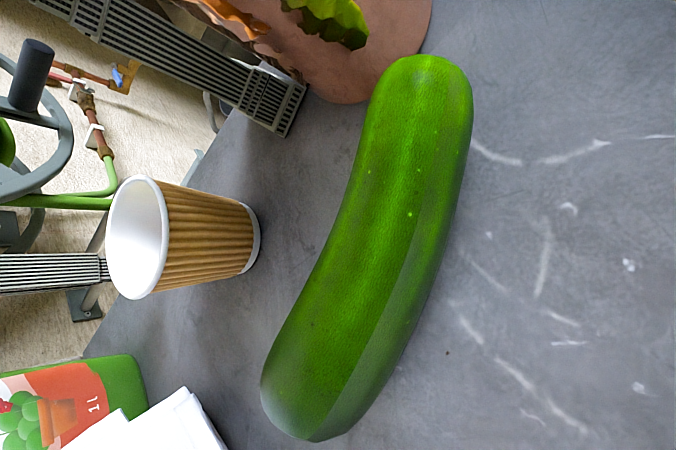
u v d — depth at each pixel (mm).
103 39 116
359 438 156
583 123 113
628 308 104
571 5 117
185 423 185
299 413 107
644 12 106
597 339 108
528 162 122
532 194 121
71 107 755
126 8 116
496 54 130
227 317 216
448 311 136
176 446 178
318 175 179
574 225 113
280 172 195
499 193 127
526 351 120
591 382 109
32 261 186
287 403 109
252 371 200
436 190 106
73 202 356
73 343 426
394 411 147
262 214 202
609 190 108
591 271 110
